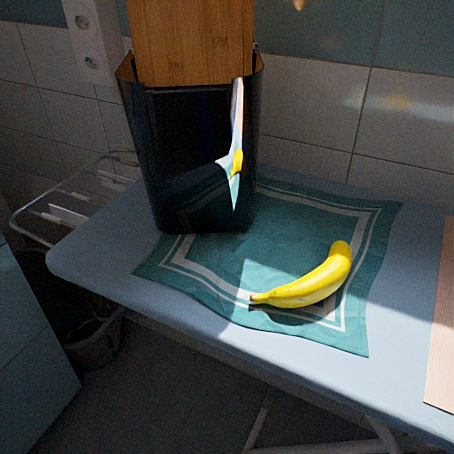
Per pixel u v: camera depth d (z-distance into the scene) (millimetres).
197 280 483
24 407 964
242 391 1277
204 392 1276
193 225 535
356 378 382
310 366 393
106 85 784
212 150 449
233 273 495
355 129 654
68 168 1112
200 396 1266
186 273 496
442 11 507
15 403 932
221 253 524
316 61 619
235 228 543
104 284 485
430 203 669
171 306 456
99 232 564
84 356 1235
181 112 413
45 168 1168
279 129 721
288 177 674
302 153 728
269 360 401
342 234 552
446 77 550
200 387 1290
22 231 592
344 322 433
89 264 512
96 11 692
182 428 1188
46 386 1016
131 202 622
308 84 646
